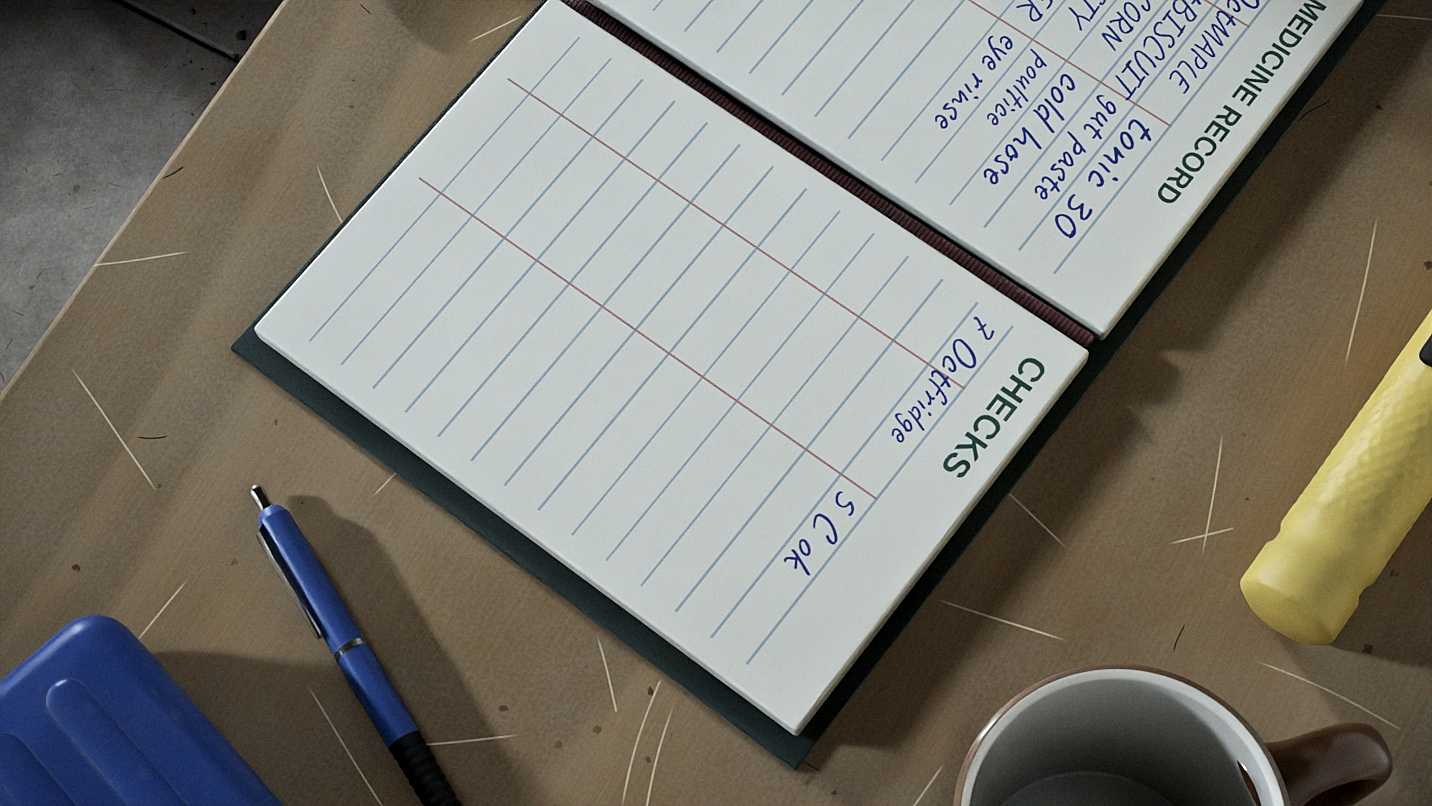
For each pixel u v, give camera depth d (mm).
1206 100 755
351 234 753
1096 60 762
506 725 703
